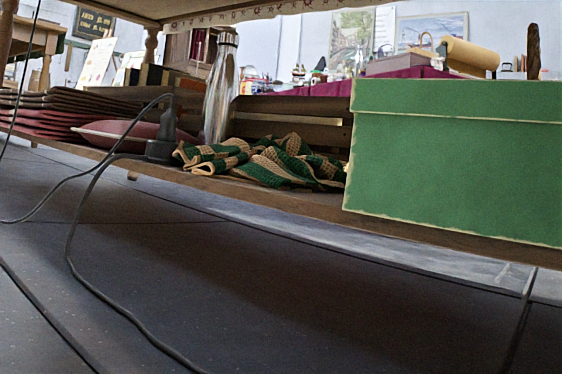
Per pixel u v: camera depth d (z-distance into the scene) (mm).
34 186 1174
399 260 750
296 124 746
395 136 311
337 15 5068
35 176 1377
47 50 2614
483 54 2117
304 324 431
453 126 273
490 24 3451
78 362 309
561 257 199
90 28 8056
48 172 1539
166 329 398
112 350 340
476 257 781
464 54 2109
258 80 4673
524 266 686
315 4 1184
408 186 296
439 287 568
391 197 306
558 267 199
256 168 512
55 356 313
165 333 388
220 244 799
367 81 335
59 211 902
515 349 329
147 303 463
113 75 8405
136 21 1635
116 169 2054
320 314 462
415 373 305
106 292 480
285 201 420
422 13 4130
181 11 1488
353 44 4800
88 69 5854
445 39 2151
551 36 2900
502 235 229
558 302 450
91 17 8058
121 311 419
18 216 789
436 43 3920
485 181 246
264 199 442
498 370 289
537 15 3026
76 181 1421
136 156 636
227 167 543
